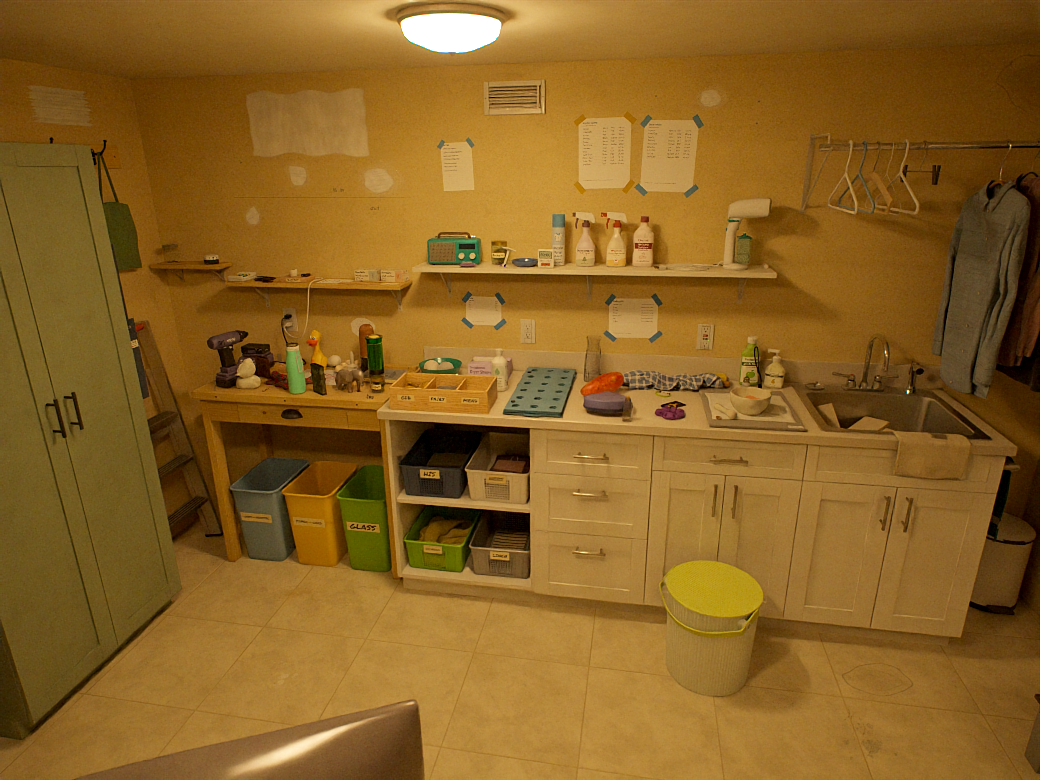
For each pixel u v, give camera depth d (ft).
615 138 8.964
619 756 7.057
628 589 8.950
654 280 9.483
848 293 9.062
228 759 4.301
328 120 9.596
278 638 8.890
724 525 8.359
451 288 10.067
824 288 9.098
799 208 8.831
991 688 7.902
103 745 7.271
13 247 6.715
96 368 7.855
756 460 8.034
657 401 8.846
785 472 7.989
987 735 7.259
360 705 7.767
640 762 6.984
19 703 7.148
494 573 9.495
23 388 6.930
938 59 8.018
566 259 9.616
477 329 10.213
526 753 7.107
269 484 11.346
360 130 9.558
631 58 8.591
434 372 9.684
